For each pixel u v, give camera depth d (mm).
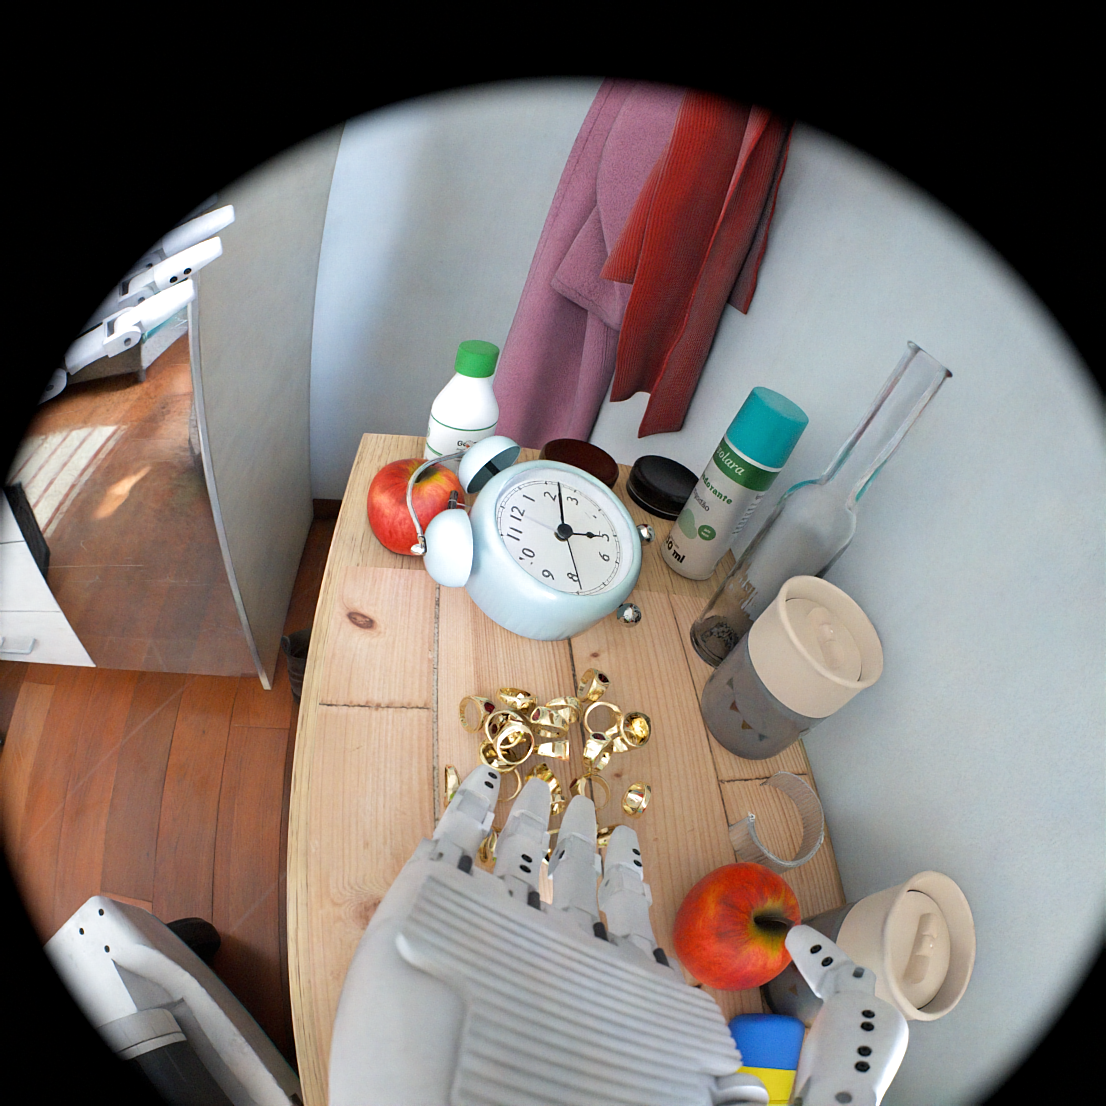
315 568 1234
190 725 920
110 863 697
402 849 250
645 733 307
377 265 779
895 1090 210
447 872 109
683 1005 93
